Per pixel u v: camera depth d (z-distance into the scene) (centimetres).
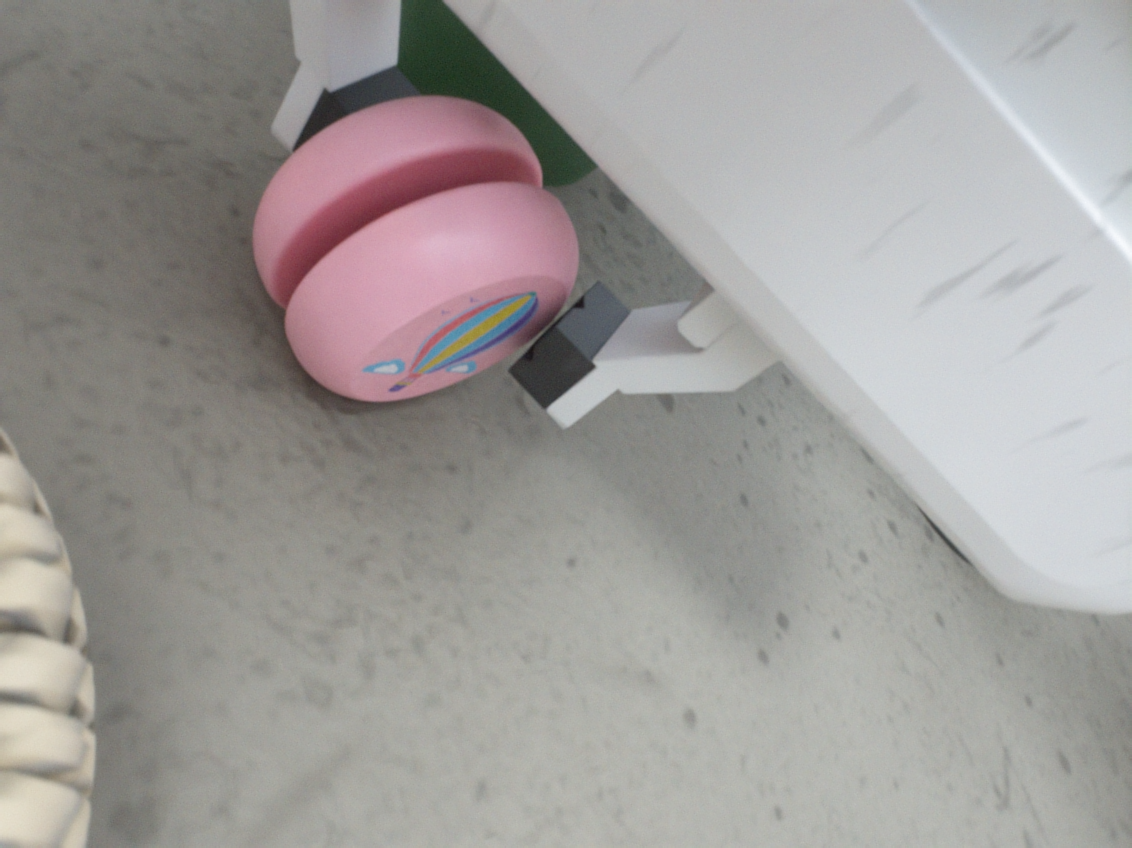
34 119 13.9
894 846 18.2
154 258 14.0
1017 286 9.3
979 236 9.2
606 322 14.4
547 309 14.3
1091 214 8.6
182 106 15.9
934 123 8.8
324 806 11.5
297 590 12.7
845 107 9.1
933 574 25.2
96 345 12.6
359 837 11.6
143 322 13.3
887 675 21.2
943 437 10.6
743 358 12.2
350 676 12.6
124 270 13.5
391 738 12.5
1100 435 9.8
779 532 21.3
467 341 13.9
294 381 14.5
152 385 12.9
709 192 10.3
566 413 14.6
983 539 11.2
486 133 12.6
